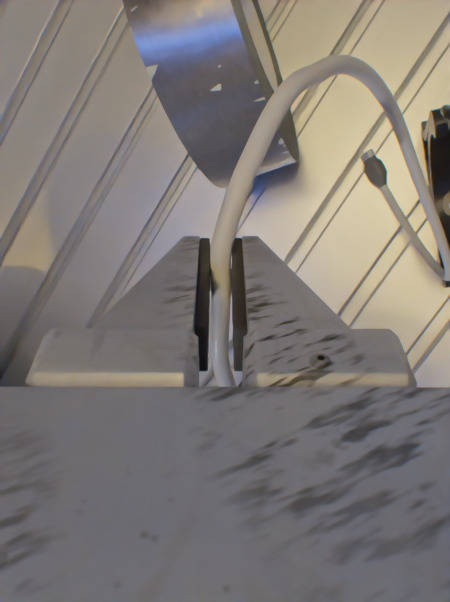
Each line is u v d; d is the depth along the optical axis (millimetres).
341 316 348
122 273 382
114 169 383
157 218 376
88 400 58
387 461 52
